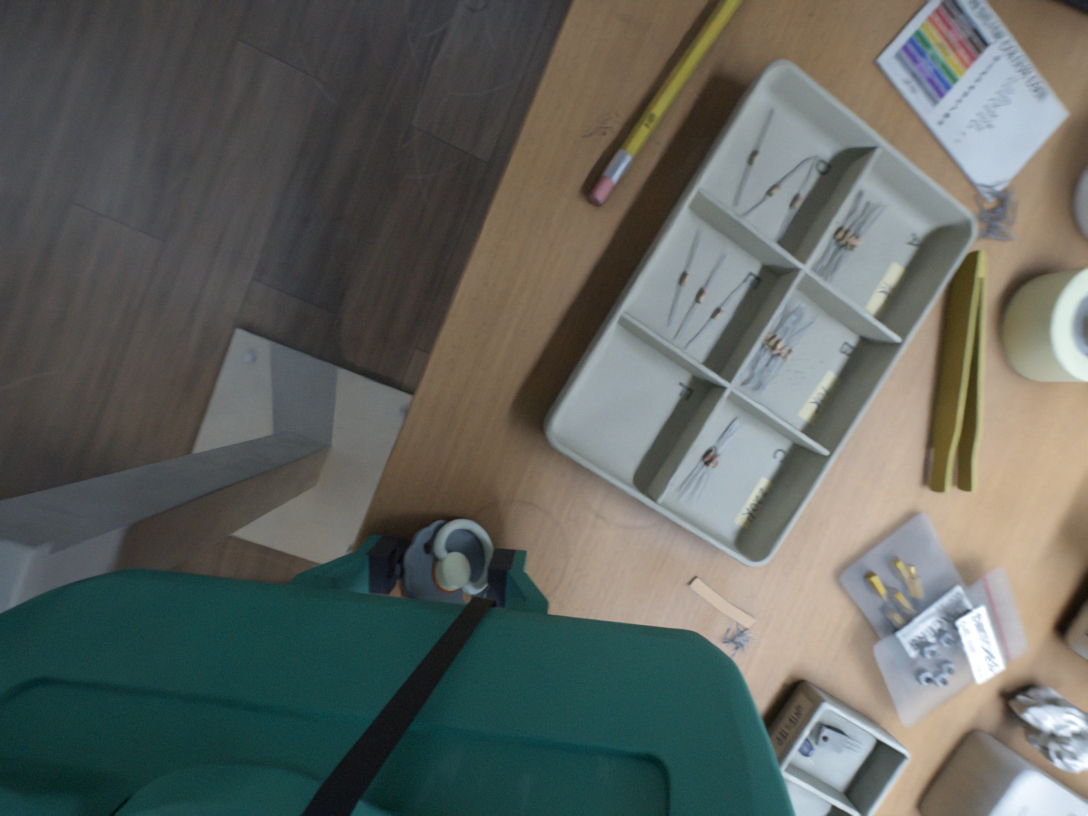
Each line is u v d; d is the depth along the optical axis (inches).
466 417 6.92
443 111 34.04
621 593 7.50
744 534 7.44
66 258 32.22
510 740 3.30
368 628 4.22
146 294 33.03
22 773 2.71
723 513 7.39
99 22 31.01
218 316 33.72
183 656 3.73
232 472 23.75
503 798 2.92
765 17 6.82
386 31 33.06
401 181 34.20
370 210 34.16
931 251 7.27
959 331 7.42
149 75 31.66
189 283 33.27
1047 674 8.65
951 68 7.18
